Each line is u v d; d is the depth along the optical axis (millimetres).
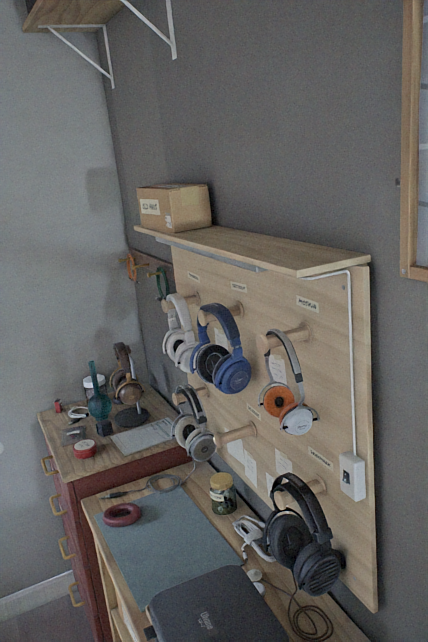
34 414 2117
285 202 1067
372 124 814
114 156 2020
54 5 1517
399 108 762
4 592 2236
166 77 1447
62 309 2068
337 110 876
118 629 1671
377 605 1049
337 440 1026
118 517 1560
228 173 1252
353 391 940
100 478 1717
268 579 1294
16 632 2189
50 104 1893
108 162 2016
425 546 918
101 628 1852
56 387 2128
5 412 2069
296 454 1184
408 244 704
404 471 923
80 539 1741
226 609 1081
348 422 980
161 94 1502
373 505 983
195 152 1387
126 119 1811
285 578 1291
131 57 1645
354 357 922
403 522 957
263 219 1156
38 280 2008
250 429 1341
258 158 1122
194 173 1420
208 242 1142
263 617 1055
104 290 2119
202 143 1340
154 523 1522
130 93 1722
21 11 1797
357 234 897
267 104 1050
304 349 1060
